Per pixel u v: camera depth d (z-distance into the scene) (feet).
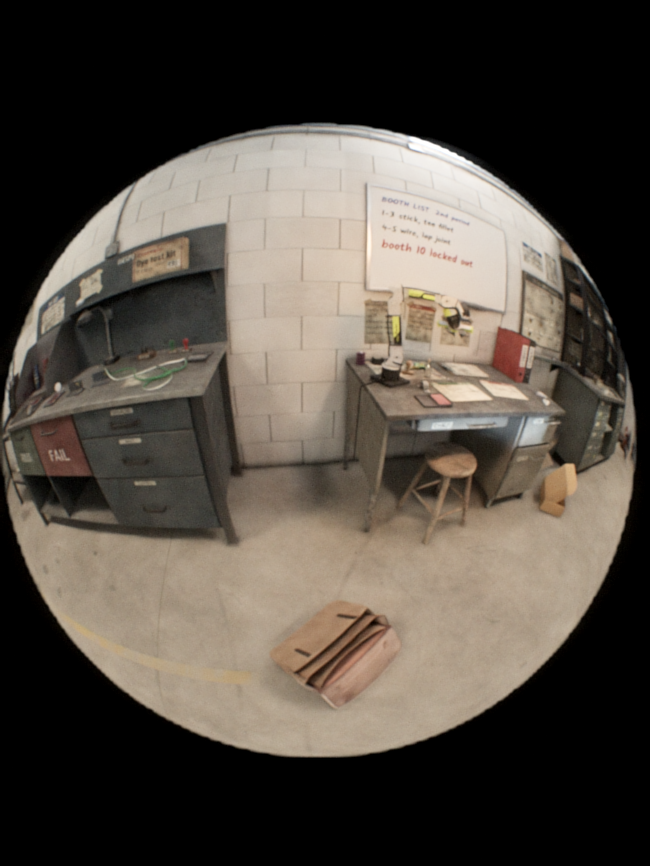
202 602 3.838
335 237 4.338
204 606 3.780
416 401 4.083
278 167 3.255
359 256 4.592
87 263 3.325
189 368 3.861
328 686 2.377
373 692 2.631
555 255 4.202
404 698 2.450
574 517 4.887
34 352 3.671
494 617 3.386
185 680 2.514
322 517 5.565
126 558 4.267
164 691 2.143
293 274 4.661
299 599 4.063
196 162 2.621
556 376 6.586
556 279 4.728
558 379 6.490
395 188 3.681
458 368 5.535
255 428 6.241
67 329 3.763
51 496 4.516
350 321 5.290
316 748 1.581
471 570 4.328
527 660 2.210
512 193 2.975
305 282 4.776
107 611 3.134
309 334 5.334
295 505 5.822
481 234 4.250
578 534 4.376
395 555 4.777
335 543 5.036
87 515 4.358
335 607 3.564
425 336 5.606
